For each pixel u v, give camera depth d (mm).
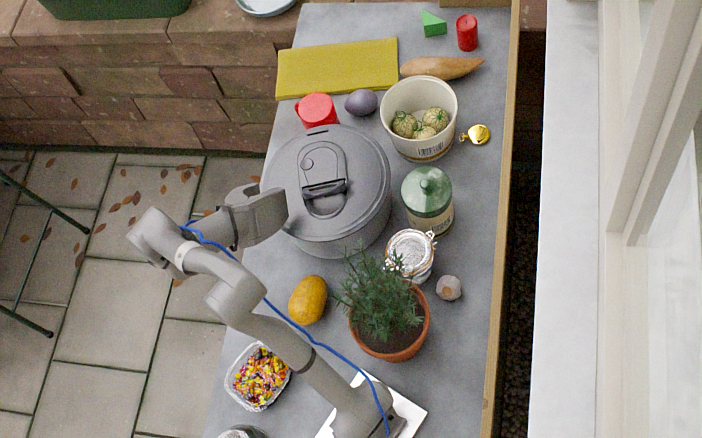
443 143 1476
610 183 1148
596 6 1487
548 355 1192
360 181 1376
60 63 2350
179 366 2367
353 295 1171
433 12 1704
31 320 2552
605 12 1379
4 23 2201
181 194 2666
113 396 2363
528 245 2323
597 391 1138
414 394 1318
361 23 1731
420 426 1287
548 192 1322
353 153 1407
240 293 966
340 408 1151
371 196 1360
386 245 1460
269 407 1358
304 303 1361
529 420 1153
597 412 1117
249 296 972
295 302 1367
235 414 1365
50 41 2173
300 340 1066
